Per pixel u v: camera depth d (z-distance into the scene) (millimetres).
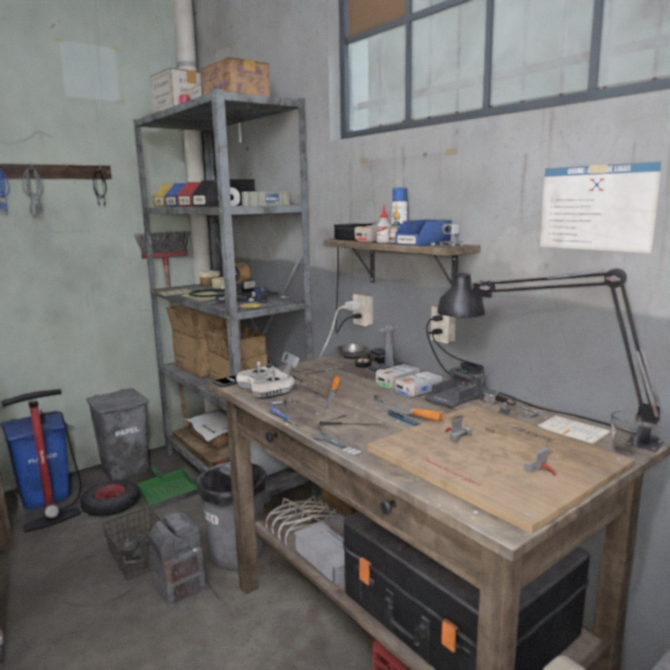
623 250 1366
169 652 1760
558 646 1386
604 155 1365
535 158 1511
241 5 2530
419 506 1128
